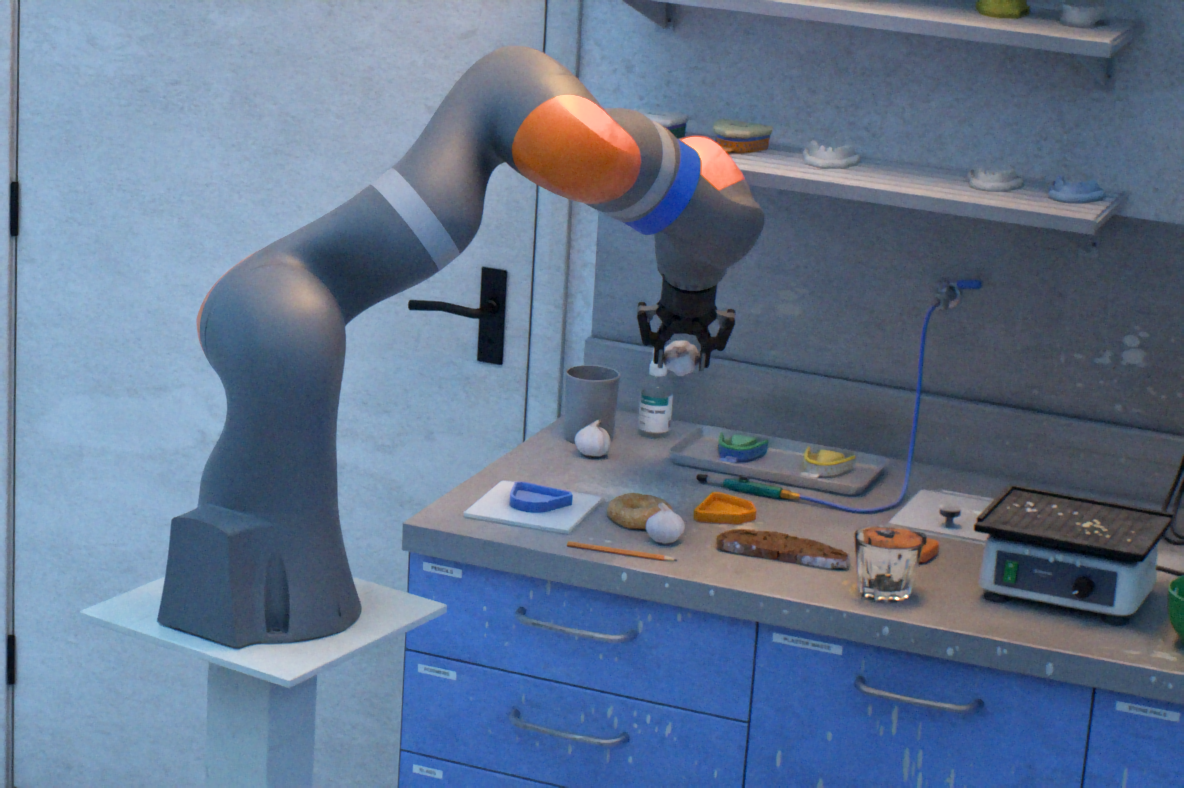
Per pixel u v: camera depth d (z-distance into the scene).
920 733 3.875
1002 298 4.353
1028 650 3.756
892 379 4.460
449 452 4.851
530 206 4.700
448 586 4.172
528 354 4.752
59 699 5.318
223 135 4.939
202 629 3.787
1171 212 4.211
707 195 3.995
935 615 3.851
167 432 5.101
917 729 3.876
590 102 3.781
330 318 3.737
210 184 4.968
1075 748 3.774
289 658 3.738
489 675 4.168
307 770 3.948
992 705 3.819
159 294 5.056
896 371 4.454
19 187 5.150
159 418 5.103
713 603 3.957
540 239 4.688
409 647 4.221
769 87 4.472
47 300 5.166
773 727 3.975
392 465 4.906
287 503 3.778
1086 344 4.304
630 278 4.635
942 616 3.848
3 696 5.361
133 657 5.224
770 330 4.540
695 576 3.979
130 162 5.034
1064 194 4.143
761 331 4.547
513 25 4.655
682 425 4.595
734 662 3.985
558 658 4.111
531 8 4.635
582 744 4.118
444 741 4.223
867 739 3.912
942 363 4.417
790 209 4.488
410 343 4.847
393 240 3.758
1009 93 4.295
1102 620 3.835
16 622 5.331
